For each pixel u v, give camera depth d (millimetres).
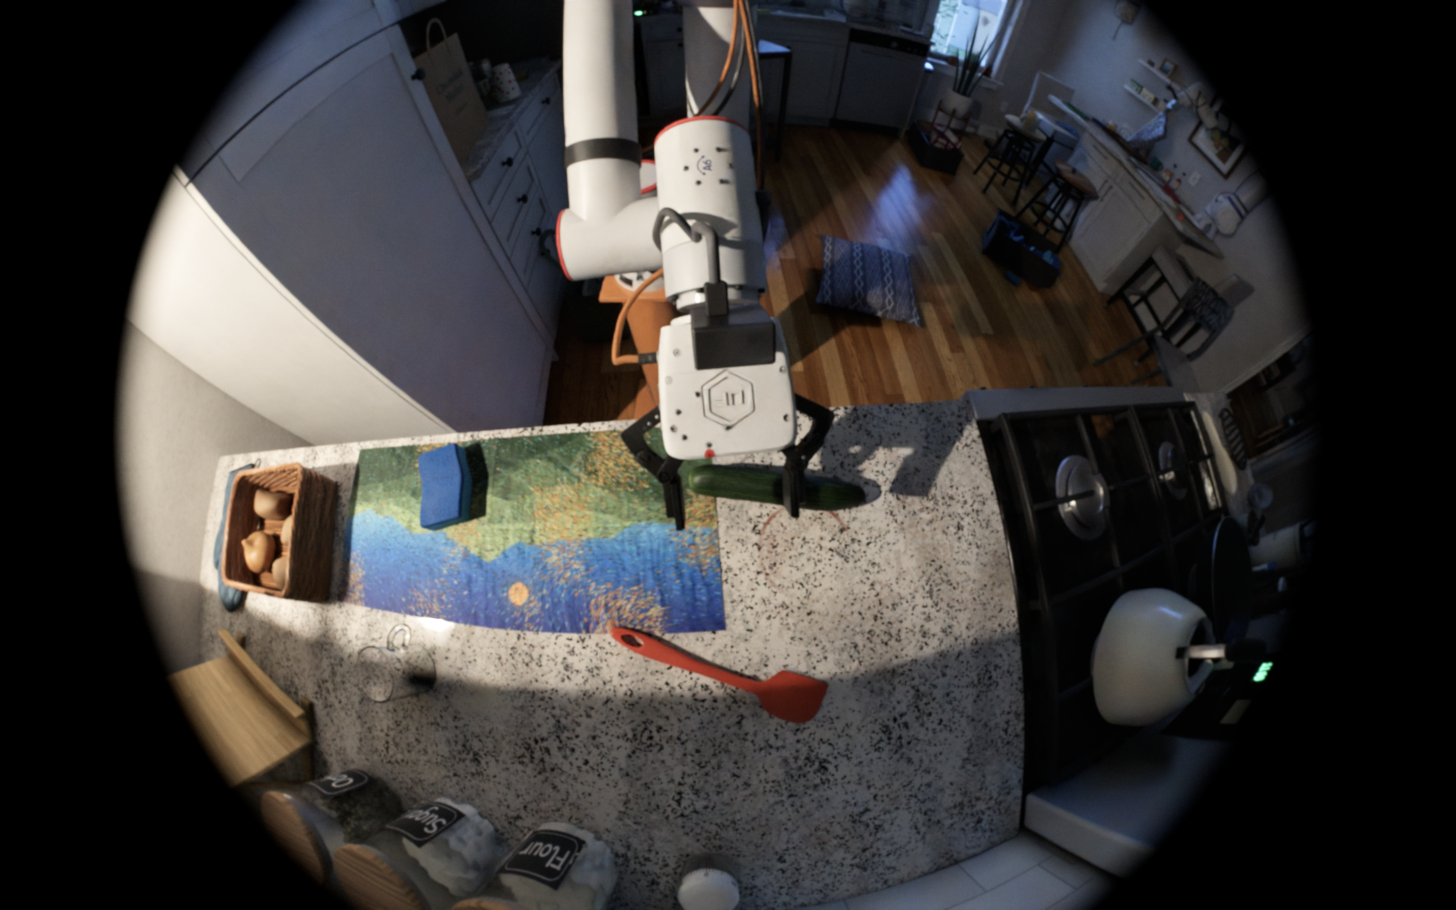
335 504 417
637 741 333
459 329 833
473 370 905
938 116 2641
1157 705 202
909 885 232
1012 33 1647
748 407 282
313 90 243
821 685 355
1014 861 200
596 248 345
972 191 2218
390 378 582
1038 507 397
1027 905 123
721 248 251
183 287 203
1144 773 171
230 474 403
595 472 449
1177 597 254
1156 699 205
